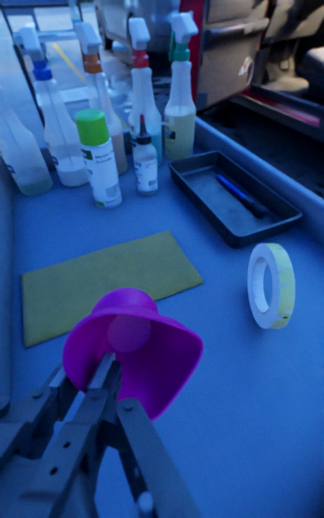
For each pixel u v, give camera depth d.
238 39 1.801
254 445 0.272
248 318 0.374
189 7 1.466
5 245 0.468
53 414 0.129
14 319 0.391
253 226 0.511
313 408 0.293
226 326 0.367
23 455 0.103
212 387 0.312
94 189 0.547
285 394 0.304
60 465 0.085
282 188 0.516
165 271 0.436
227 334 0.359
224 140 0.653
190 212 0.557
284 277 0.285
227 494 0.248
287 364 0.327
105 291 0.413
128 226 0.533
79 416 0.111
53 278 0.436
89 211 0.576
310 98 2.148
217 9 1.517
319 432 0.278
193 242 0.491
